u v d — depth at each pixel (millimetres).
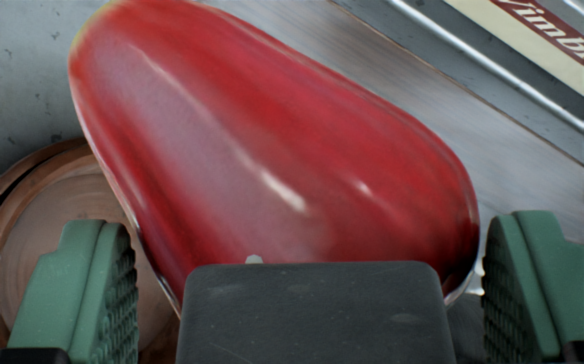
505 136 531
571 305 191
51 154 529
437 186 215
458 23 448
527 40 426
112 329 210
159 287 556
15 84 559
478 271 679
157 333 556
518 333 198
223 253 212
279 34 539
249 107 218
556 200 599
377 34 475
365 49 502
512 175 591
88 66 230
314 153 212
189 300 149
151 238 225
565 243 208
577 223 625
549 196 597
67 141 535
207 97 220
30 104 563
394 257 206
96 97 229
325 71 231
